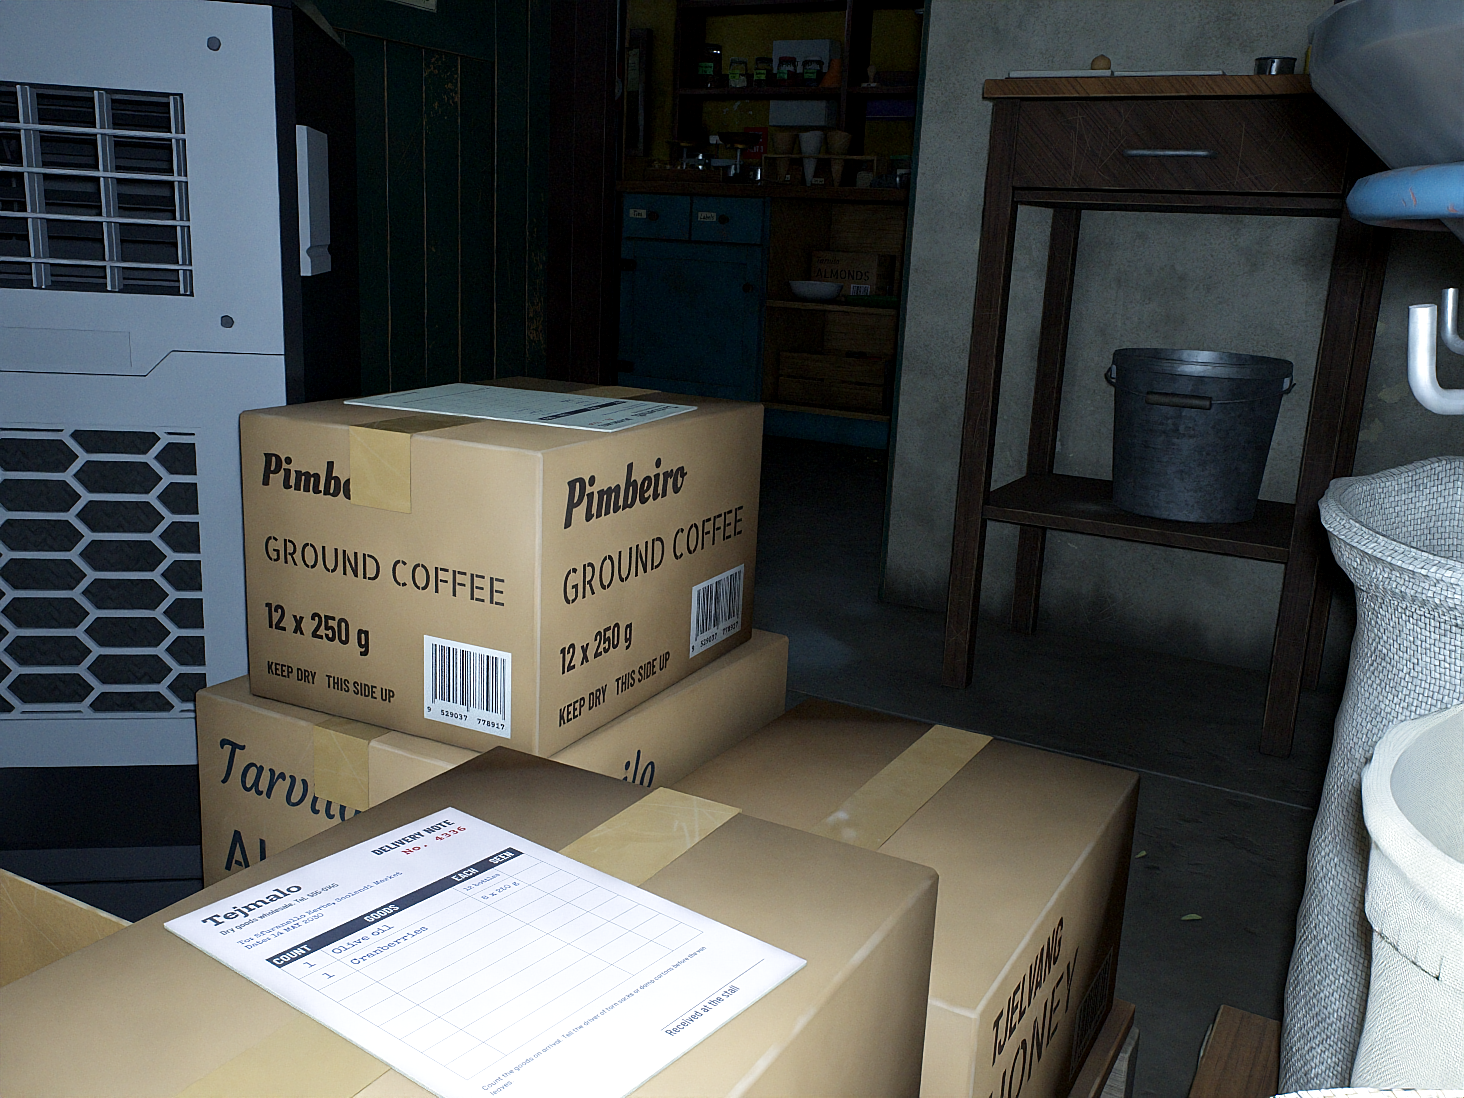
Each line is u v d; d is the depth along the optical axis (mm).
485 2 2639
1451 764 512
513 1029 472
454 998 489
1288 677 1865
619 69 4636
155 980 496
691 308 4681
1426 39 320
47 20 906
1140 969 1316
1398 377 2100
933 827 888
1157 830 1633
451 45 2573
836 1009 518
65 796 1031
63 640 1017
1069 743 1904
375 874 578
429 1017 477
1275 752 1892
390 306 2550
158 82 924
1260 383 1929
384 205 2496
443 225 2644
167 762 1039
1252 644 2281
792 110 7598
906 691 2088
